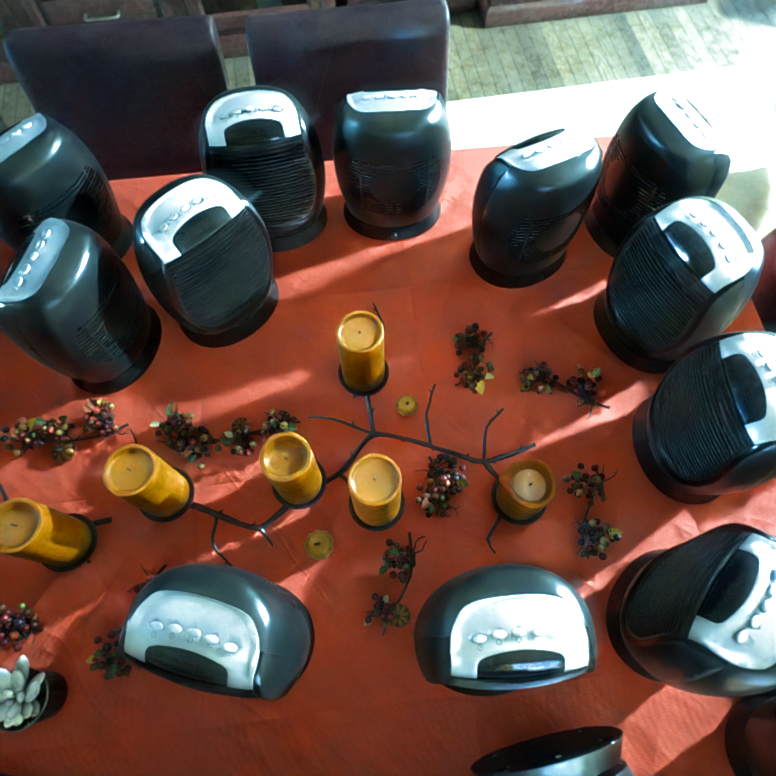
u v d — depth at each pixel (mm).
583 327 1113
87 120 1229
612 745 710
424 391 1061
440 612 669
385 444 1020
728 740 830
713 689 668
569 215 980
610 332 1084
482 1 2585
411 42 1176
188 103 1224
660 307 943
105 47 1133
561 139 934
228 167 1004
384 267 1172
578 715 851
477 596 655
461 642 645
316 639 894
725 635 646
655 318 970
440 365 1082
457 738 840
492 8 2541
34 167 935
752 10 2651
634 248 960
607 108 2398
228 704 859
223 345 1095
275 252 1188
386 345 1100
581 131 957
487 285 1153
